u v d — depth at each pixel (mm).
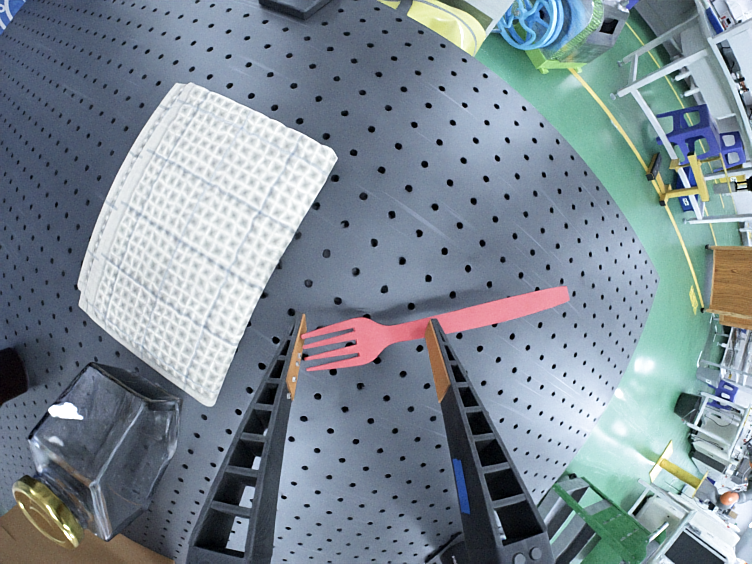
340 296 188
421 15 520
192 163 149
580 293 230
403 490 216
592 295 234
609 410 1251
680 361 1471
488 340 213
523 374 225
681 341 1432
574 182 217
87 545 113
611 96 1038
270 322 181
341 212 183
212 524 53
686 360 1513
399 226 191
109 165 141
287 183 164
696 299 1453
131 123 141
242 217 161
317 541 208
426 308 201
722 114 539
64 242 137
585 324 236
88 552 106
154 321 155
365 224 187
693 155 808
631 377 1268
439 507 228
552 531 1166
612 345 251
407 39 175
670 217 1238
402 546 228
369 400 200
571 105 989
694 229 1359
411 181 189
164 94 144
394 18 171
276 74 162
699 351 1602
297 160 163
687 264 1350
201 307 161
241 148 155
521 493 67
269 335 182
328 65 168
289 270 180
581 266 227
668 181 1216
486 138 196
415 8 513
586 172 220
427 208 193
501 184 202
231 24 146
